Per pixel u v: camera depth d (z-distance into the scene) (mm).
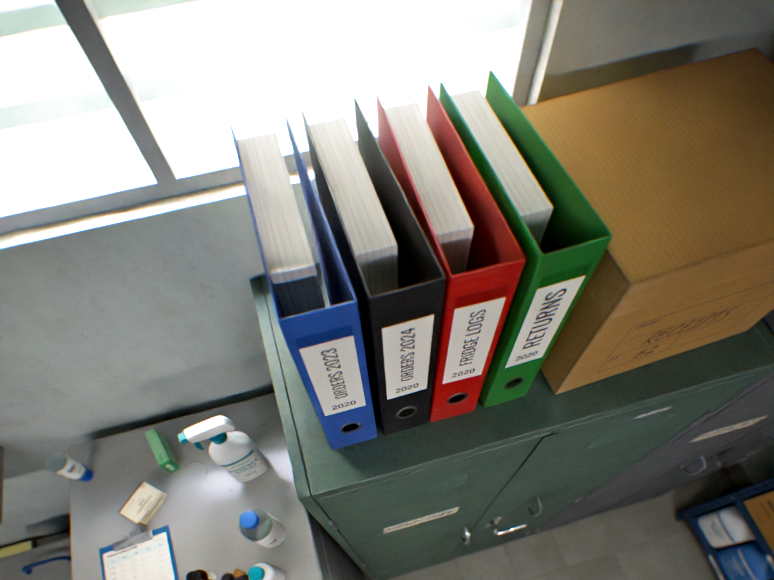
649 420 828
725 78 585
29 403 963
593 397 711
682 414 861
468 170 463
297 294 452
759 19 657
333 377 495
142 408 1098
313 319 398
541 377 726
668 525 2490
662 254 481
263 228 441
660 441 1045
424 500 898
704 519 2313
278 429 1085
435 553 1865
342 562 1466
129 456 1066
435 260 408
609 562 2423
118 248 696
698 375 722
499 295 444
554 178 463
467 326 480
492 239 457
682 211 503
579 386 715
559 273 440
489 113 497
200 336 927
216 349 978
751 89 576
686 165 528
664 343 669
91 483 1043
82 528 1005
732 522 2144
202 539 992
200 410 1181
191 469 1052
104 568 970
